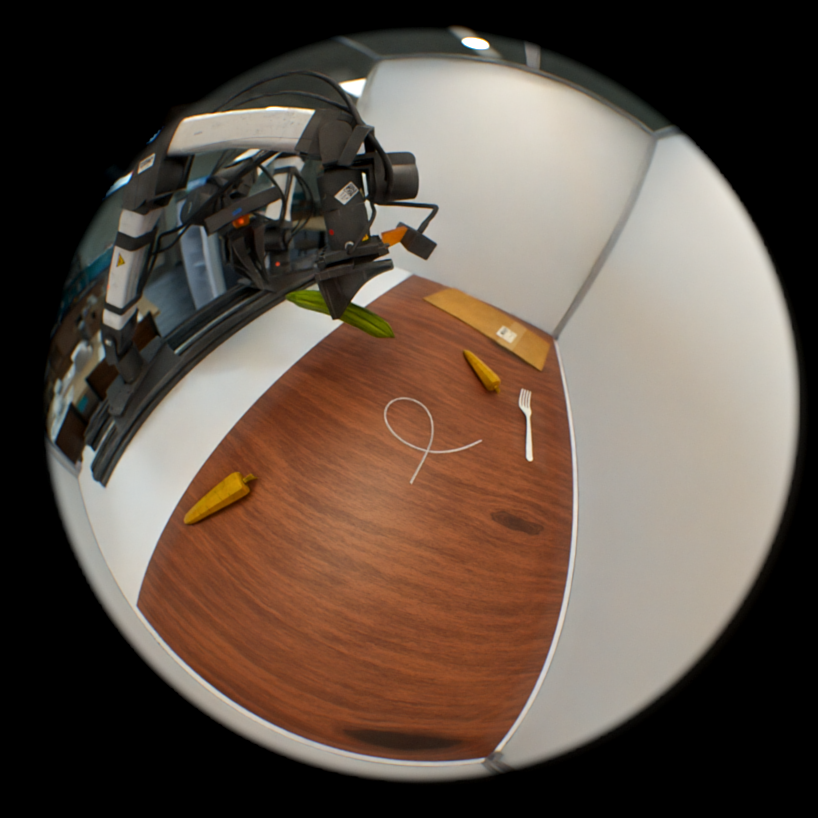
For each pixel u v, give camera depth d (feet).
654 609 0.269
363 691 0.353
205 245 2.419
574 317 2.073
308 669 0.368
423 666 0.479
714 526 0.222
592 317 1.681
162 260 8.401
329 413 1.098
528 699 0.325
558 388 1.742
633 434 0.877
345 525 0.799
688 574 0.228
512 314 2.457
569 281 1.946
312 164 12.250
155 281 6.212
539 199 1.461
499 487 1.062
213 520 0.617
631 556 0.551
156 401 0.758
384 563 0.742
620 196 1.000
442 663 0.496
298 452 0.932
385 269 0.830
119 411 0.485
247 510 0.705
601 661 0.278
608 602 0.501
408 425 1.169
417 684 0.414
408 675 0.442
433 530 0.869
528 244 1.860
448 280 2.490
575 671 0.331
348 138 0.379
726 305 0.278
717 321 0.359
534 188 1.394
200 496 0.647
